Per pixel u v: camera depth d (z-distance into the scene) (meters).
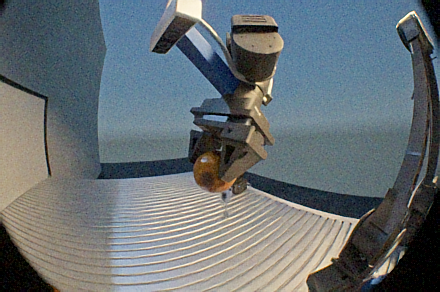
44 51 0.545
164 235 0.340
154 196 0.620
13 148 0.181
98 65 2.445
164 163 4.045
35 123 0.412
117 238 0.274
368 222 0.063
